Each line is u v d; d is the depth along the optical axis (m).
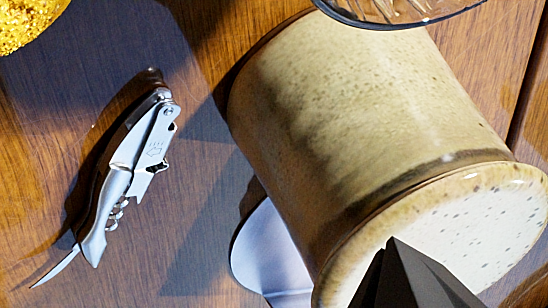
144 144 0.467
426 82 0.438
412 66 0.443
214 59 0.460
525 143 0.643
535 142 0.647
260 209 0.570
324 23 0.451
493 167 0.403
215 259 0.596
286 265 0.632
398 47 0.448
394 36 0.452
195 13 0.433
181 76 0.460
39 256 0.521
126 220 0.529
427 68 0.446
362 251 0.403
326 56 0.444
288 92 0.446
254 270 0.620
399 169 0.409
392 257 0.155
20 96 0.428
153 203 0.527
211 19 0.440
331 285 0.416
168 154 0.500
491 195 0.409
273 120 0.450
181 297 0.613
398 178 0.407
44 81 0.427
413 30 0.464
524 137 0.636
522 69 0.573
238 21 0.447
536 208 0.435
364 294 0.156
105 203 0.485
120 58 0.435
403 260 0.151
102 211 0.489
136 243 0.549
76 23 0.409
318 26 0.451
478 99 0.579
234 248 0.591
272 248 0.609
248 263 0.611
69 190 0.490
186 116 0.483
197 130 0.495
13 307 0.548
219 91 0.479
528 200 0.426
